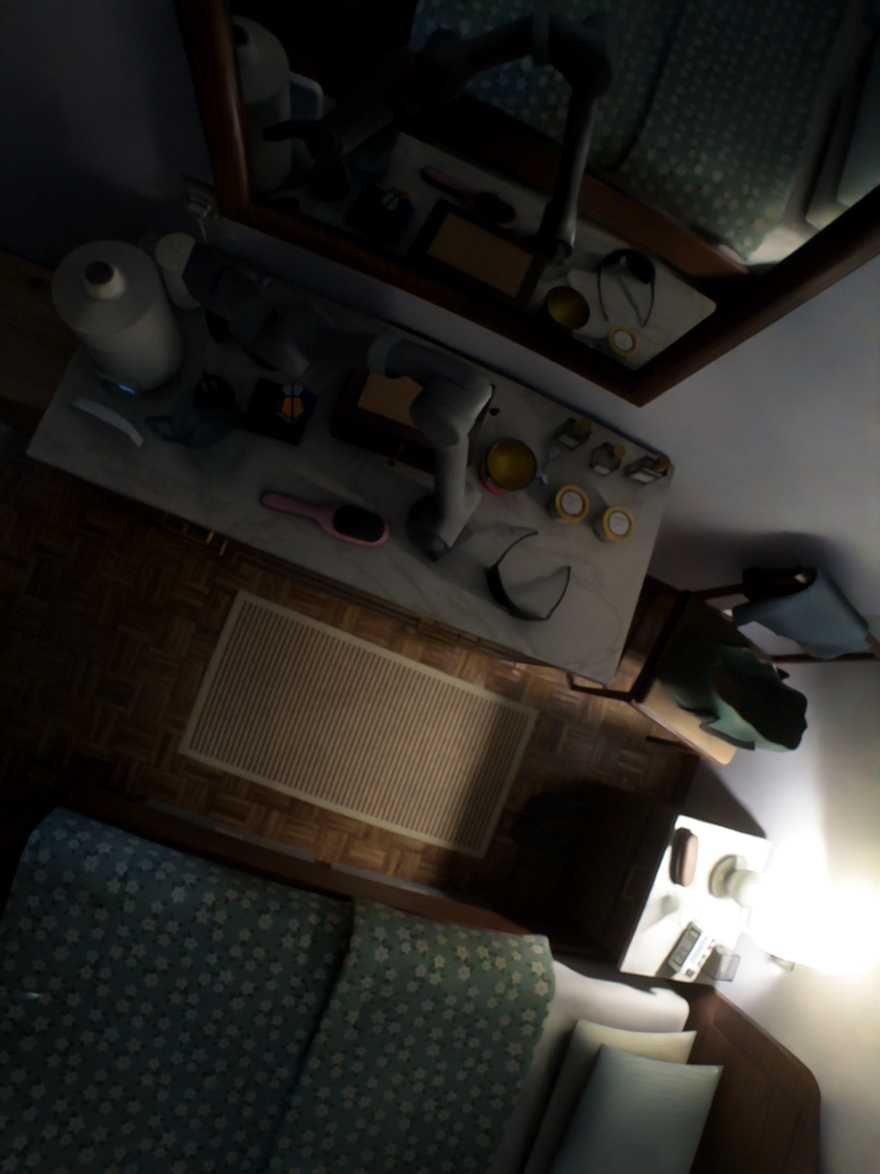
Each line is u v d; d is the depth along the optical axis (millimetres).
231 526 968
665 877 1485
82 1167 1092
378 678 1879
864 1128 1082
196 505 955
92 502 1690
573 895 1802
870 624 1545
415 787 1891
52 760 1625
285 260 970
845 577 1388
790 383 811
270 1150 1186
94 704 1667
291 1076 1207
